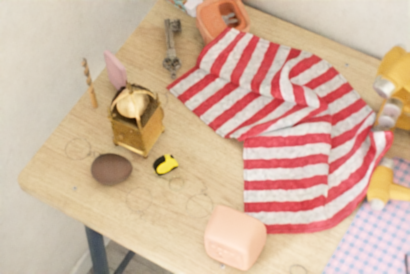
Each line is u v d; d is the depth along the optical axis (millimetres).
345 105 1720
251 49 1805
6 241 1954
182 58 1810
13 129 1784
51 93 1862
